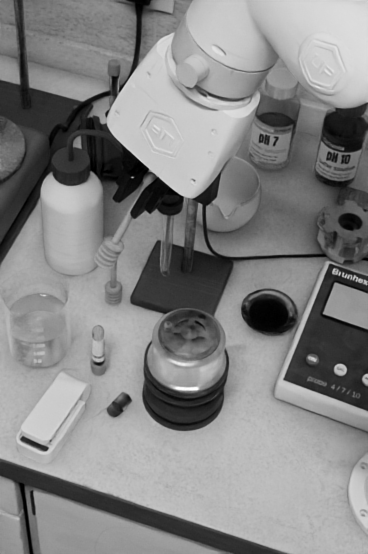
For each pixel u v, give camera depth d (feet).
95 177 3.897
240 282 4.137
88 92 4.825
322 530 3.466
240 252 4.238
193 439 3.666
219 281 4.075
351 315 3.830
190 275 4.088
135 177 2.911
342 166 4.385
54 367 3.833
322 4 2.150
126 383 3.803
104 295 4.061
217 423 3.713
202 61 2.418
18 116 4.658
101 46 4.789
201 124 2.585
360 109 4.197
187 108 2.581
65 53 4.831
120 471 3.571
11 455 3.589
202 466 3.599
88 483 3.535
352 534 3.462
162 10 4.492
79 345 3.902
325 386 3.690
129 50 4.752
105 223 4.304
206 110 2.555
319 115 4.614
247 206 4.130
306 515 3.498
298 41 2.205
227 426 3.707
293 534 3.451
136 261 4.180
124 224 3.073
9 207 4.085
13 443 3.620
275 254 4.241
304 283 4.150
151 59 2.581
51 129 4.614
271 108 4.301
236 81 2.454
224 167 2.780
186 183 2.725
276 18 2.225
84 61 4.830
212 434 3.683
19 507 4.046
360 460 3.603
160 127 2.671
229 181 4.377
